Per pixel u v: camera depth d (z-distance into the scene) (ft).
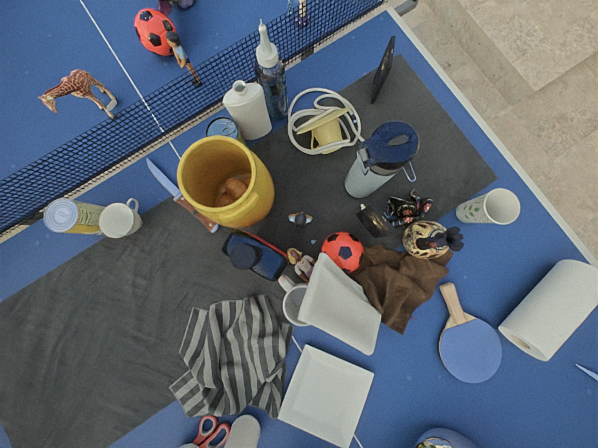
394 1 5.053
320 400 1.801
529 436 1.787
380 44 2.180
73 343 1.874
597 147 4.653
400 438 1.788
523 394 1.822
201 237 1.970
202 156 1.531
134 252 1.957
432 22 4.992
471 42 4.714
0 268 1.948
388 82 2.131
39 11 2.232
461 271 1.934
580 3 4.479
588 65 4.863
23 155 2.063
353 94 2.118
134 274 1.936
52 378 1.843
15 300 1.915
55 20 2.220
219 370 1.830
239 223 1.564
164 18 1.920
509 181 2.022
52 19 2.221
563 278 1.723
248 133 1.947
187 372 1.841
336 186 2.019
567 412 1.806
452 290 1.826
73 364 1.855
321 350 1.864
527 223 1.979
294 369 1.848
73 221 1.664
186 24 2.210
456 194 2.007
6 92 2.134
